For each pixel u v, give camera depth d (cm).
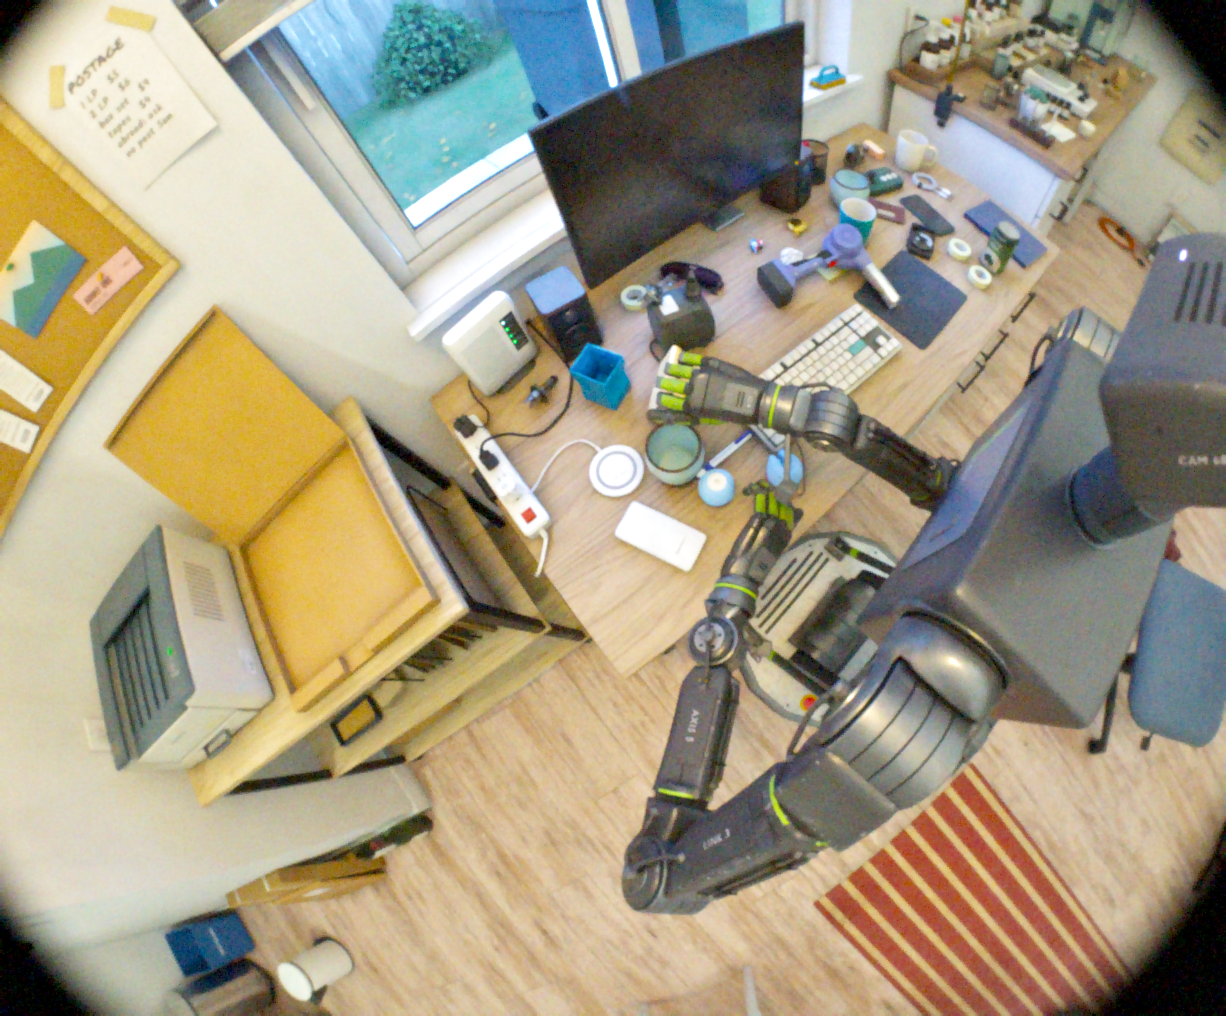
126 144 32.8
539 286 86.5
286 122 52.0
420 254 88.1
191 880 54.5
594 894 120.4
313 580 75.4
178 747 59.7
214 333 59.7
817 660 101.3
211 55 32.4
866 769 26.2
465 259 89.7
